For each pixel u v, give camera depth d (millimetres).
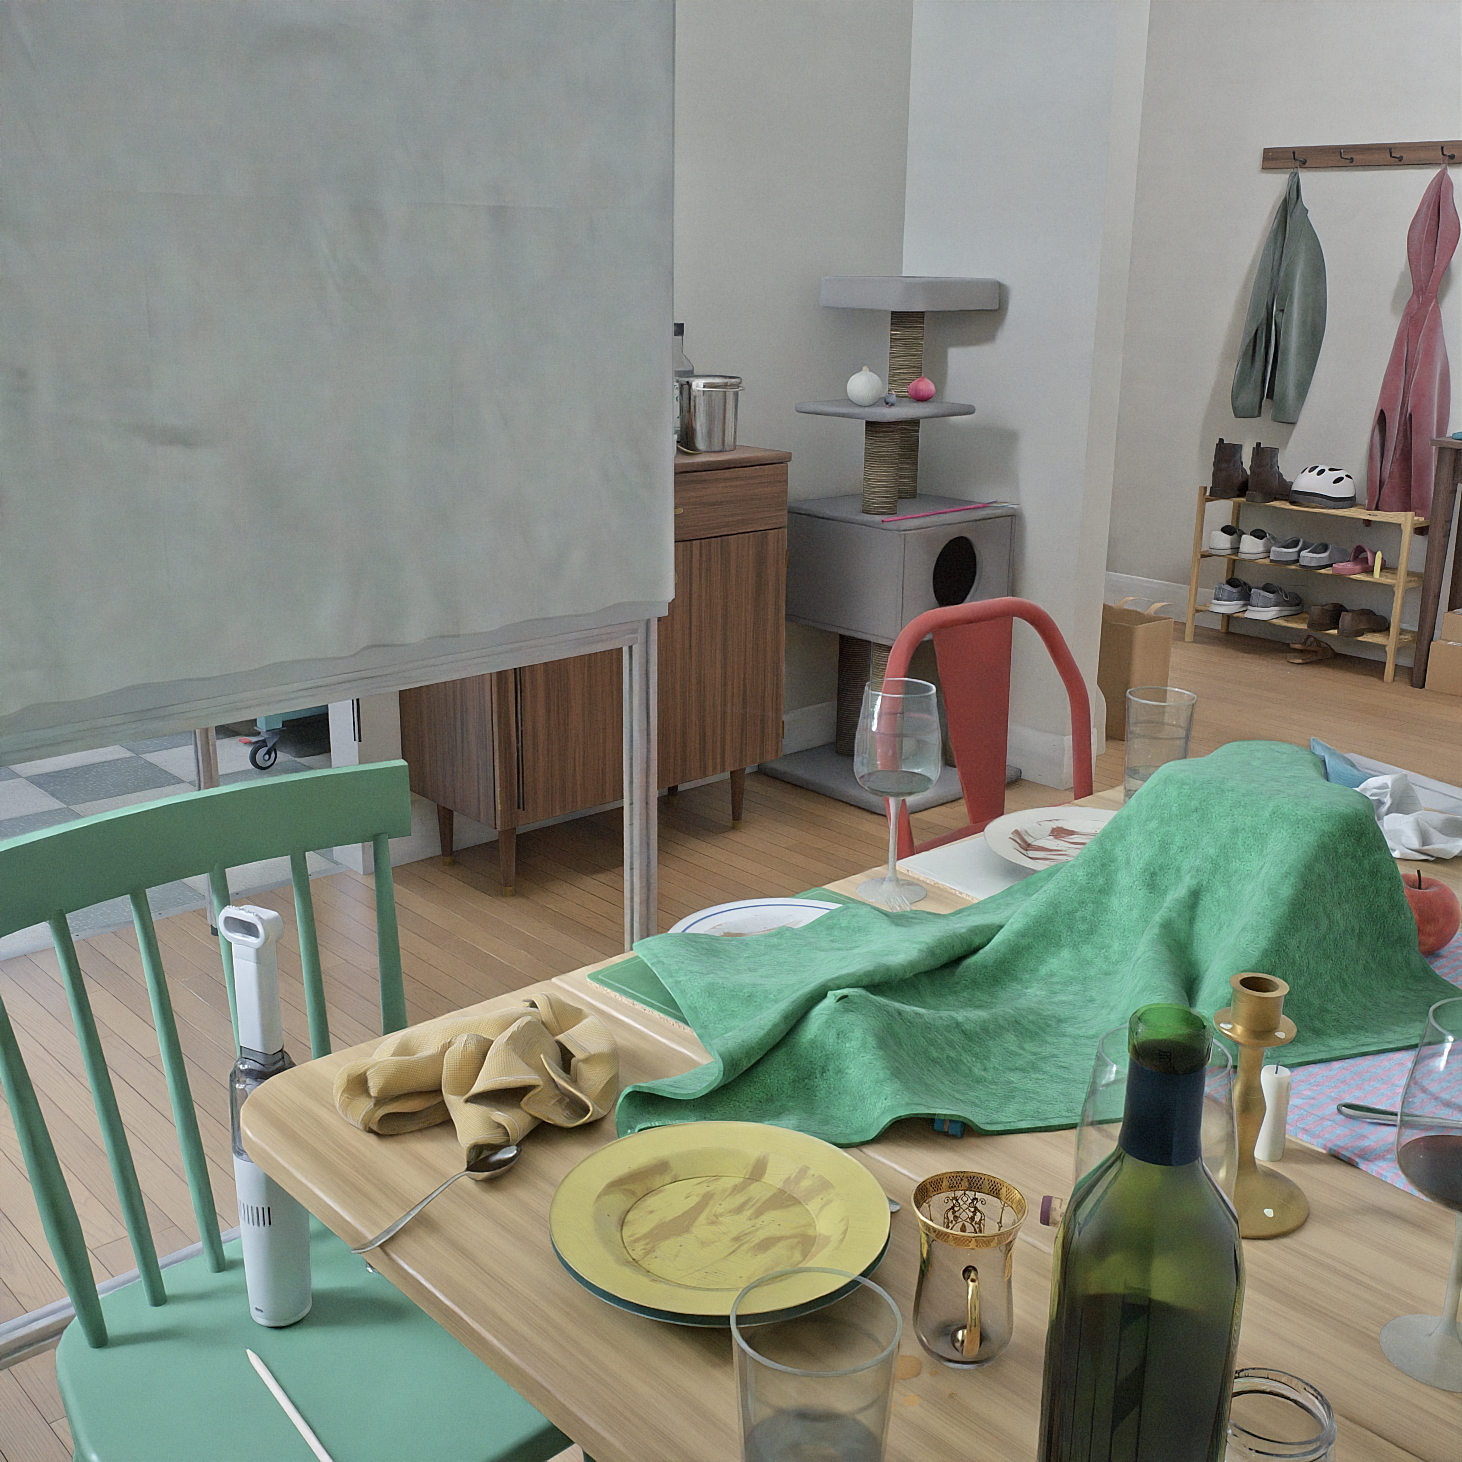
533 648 2018
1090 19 3785
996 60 3998
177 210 1555
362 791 1508
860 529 3947
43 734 1610
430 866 3660
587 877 3609
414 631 1842
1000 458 4209
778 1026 1148
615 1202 998
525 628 1981
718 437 3628
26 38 1440
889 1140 1109
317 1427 1258
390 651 1855
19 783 4182
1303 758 1444
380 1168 1068
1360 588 5684
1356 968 1308
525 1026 1158
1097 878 1383
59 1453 1868
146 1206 2350
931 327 4299
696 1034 1238
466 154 1767
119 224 1529
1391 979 1330
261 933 1273
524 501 1929
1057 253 3968
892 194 4251
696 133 3783
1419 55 5212
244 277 1627
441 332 1788
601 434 1984
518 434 1902
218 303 1608
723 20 3764
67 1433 1900
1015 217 4040
